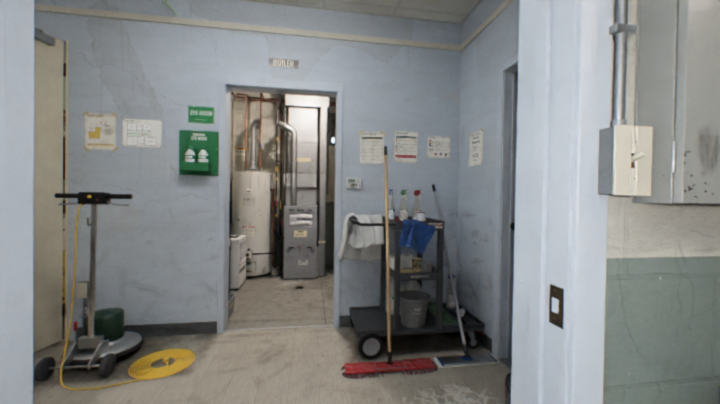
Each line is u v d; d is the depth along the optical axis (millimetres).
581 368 542
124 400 1733
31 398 545
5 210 494
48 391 1800
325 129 4386
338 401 1754
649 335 579
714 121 497
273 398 1771
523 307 658
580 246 539
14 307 511
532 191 620
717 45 496
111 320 2154
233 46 2572
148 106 2479
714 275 601
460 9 2658
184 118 2522
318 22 2678
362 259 2718
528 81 652
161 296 2514
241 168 4788
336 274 2722
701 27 490
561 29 568
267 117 4838
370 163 2761
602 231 545
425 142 2844
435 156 2859
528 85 652
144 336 2495
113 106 2440
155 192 2496
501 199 2234
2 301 480
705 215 595
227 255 2681
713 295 601
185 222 2534
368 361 2183
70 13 2374
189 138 2523
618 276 567
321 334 2594
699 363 598
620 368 570
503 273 2241
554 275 576
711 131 496
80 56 2399
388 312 2128
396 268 2240
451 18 2794
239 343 2415
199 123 2540
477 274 2547
